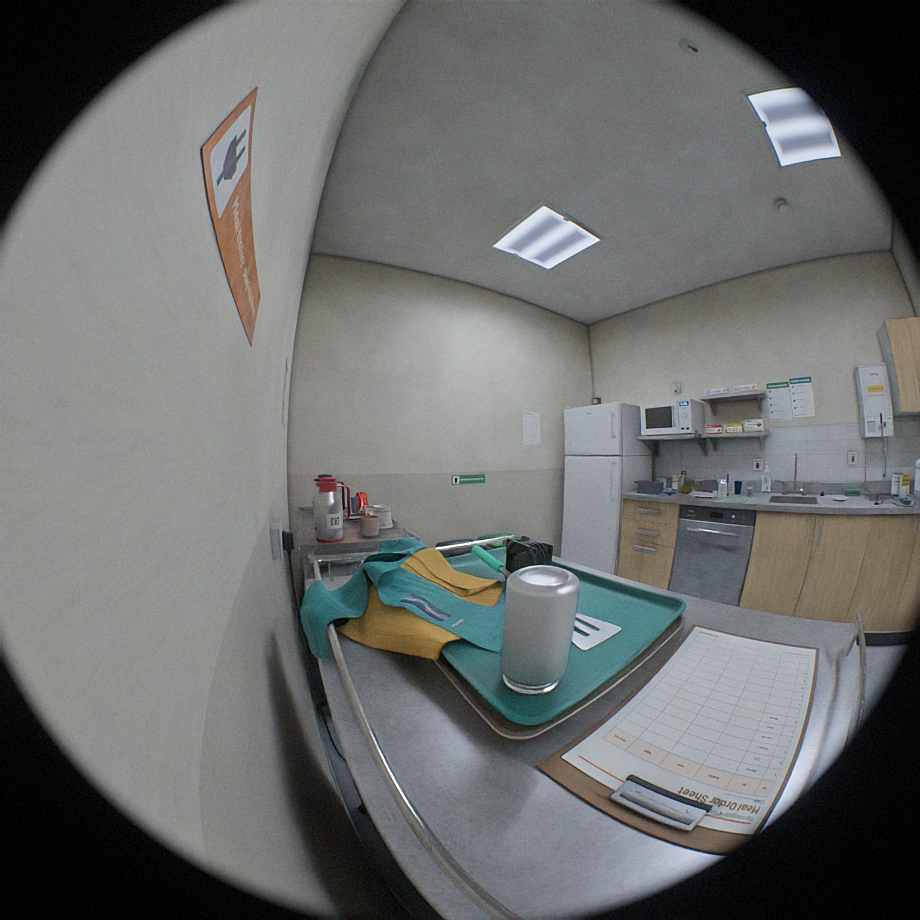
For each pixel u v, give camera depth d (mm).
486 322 2556
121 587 61
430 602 411
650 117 600
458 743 183
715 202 966
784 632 191
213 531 206
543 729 178
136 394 86
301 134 249
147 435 99
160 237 72
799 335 1195
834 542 704
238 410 325
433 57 482
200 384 177
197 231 108
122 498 74
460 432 2408
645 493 2123
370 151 1022
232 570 252
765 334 1482
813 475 1154
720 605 333
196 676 100
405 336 2215
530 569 276
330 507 1106
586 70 455
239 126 84
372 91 643
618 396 2907
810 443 1190
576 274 2195
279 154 202
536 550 465
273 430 838
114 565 60
